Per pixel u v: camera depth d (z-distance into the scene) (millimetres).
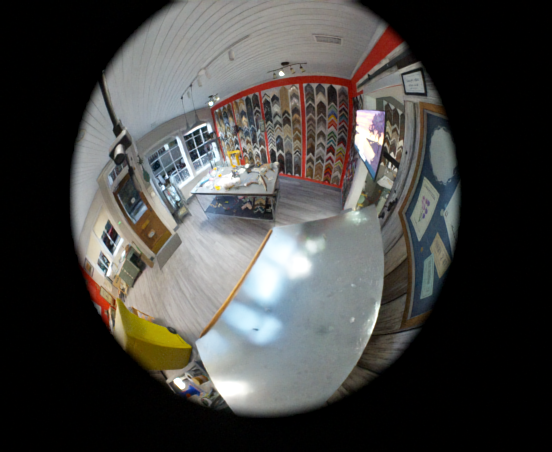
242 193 1706
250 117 2755
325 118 1841
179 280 1379
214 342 241
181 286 1290
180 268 1589
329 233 505
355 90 926
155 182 2160
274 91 2002
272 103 2225
